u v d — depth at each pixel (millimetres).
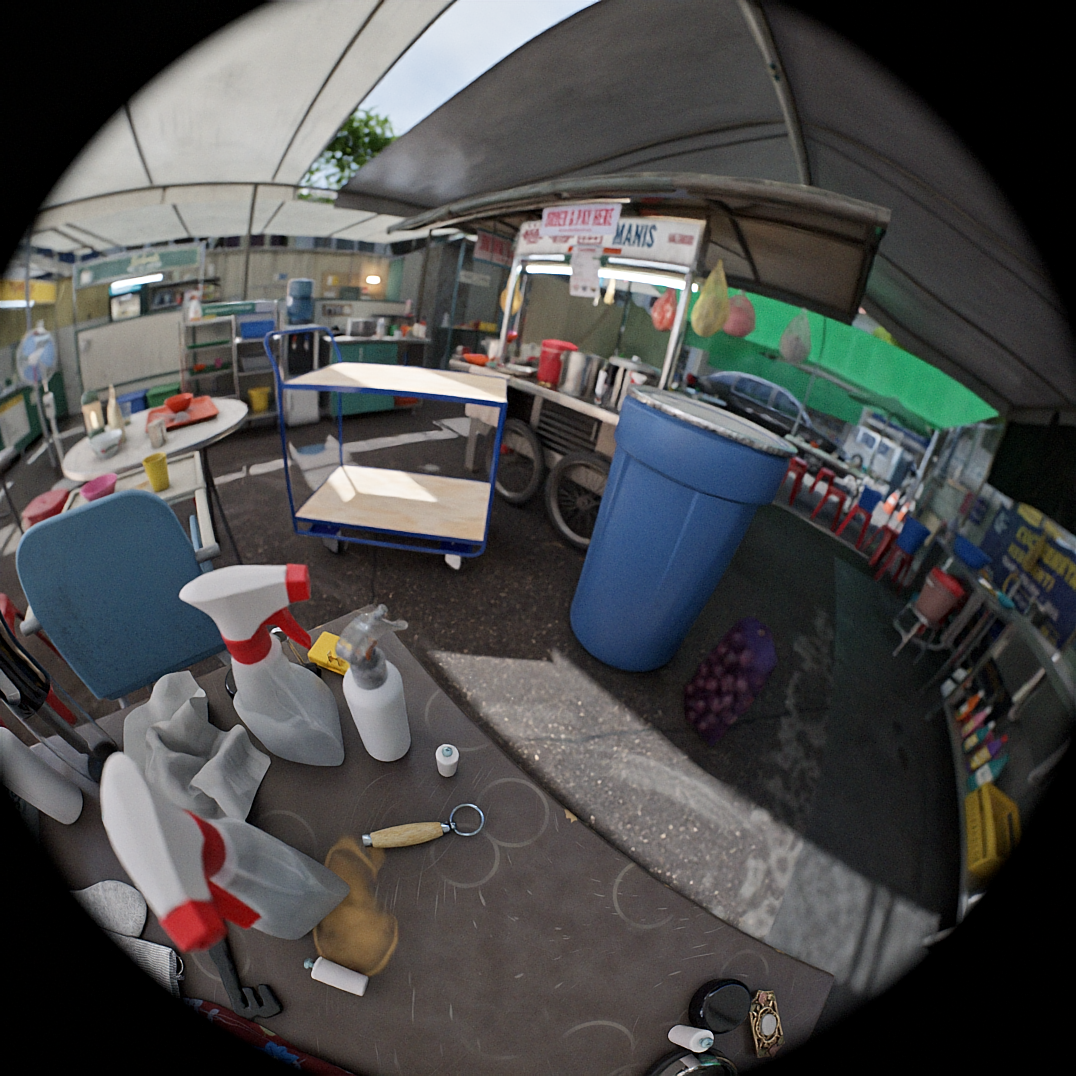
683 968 138
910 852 511
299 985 87
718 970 129
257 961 89
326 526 1547
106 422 1497
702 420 817
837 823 729
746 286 1800
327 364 2860
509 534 2056
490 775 301
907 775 827
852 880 518
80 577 261
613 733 1094
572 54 748
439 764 275
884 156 587
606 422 1769
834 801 812
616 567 1185
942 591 1298
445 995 115
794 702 1256
